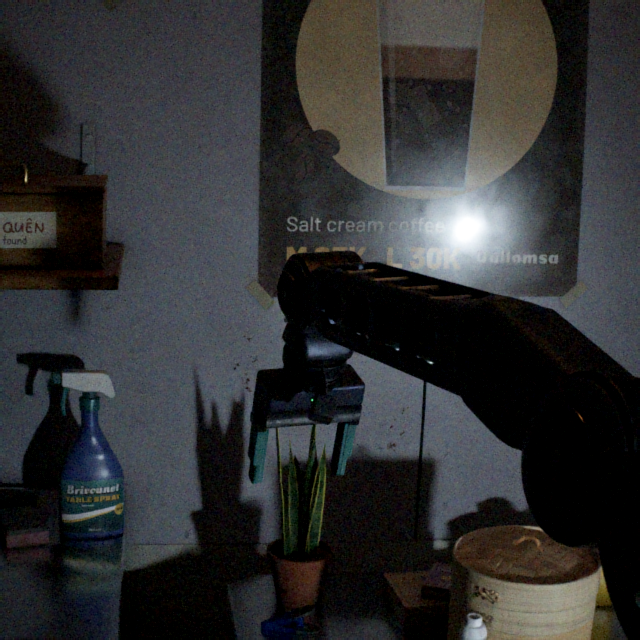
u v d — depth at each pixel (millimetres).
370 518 1986
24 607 1558
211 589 1979
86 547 1774
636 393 726
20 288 1546
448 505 1999
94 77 1773
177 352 1883
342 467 1320
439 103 1845
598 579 1486
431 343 961
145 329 1868
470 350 877
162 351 1879
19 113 1771
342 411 1265
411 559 2012
